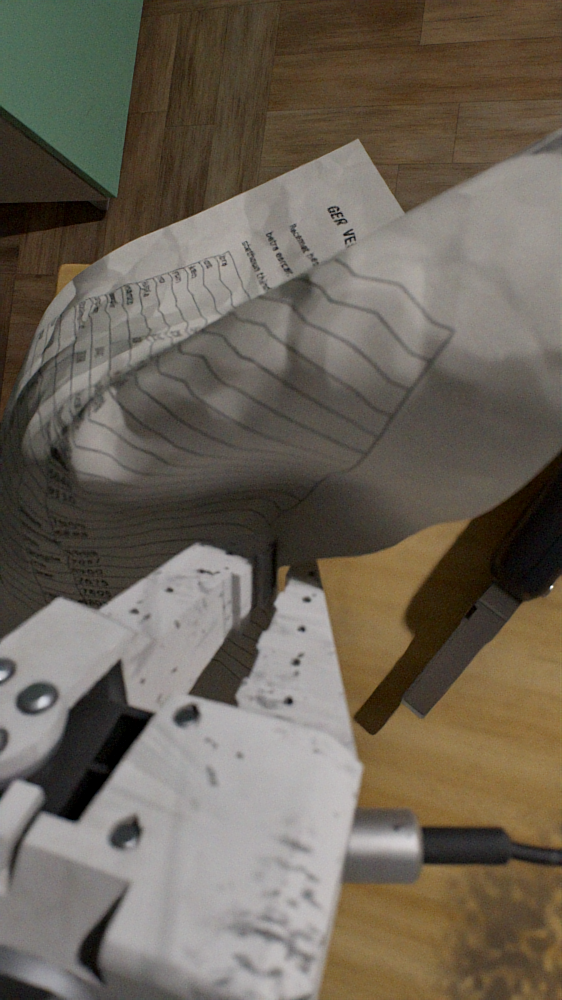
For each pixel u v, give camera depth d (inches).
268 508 6.90
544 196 3.90
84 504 6.19
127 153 42.80
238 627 6.03
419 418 4.22
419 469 4.54
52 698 3.84
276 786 3.56
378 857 3.80
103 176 38.50
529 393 3.81
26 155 35.26
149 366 5.51
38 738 3.62
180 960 2.80
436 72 36.49
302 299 4.58
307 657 4.82
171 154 41.77
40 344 8.71
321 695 4.47
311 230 9.00
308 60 38.88
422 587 8.20
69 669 4.08
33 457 6.48
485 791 7.95
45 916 3.13
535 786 7.77
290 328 4.52
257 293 8.58
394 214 8.82
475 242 3.99
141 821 3.36
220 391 4.84
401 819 3.94
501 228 3.94
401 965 8.27
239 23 40.30
